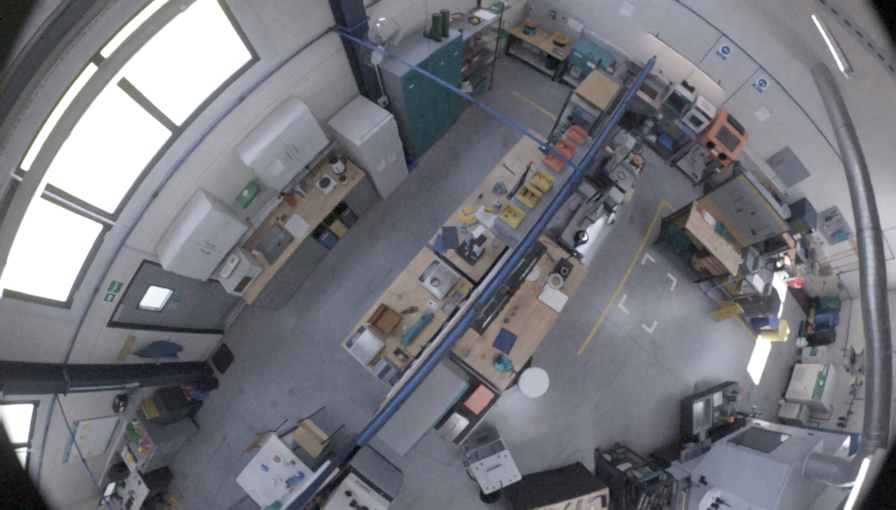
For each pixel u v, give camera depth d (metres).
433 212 4.313
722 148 3.519
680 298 3.955
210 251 2.379
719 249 3.258
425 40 3.013
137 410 2.386
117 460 2.200
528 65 5.261
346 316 3.871
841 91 1.580
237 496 2.944
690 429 3.085
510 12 4.437
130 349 2.113
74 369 1.371
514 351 2.922
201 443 3.161
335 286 3.987
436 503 3.129
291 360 3.668
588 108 2.914
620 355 3.727
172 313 2.628
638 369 3.659
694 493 2.088
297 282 3.758
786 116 2.614
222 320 3.613
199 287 2.881
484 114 4.847
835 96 1.430
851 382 2.085
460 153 4.606
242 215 2.641
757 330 3.746
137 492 2.117
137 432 2.164
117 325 1.854
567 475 2.977
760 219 2.702
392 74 2.872
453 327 1.743
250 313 3.836
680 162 4.516
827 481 0.771
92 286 1.436
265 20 1.688
